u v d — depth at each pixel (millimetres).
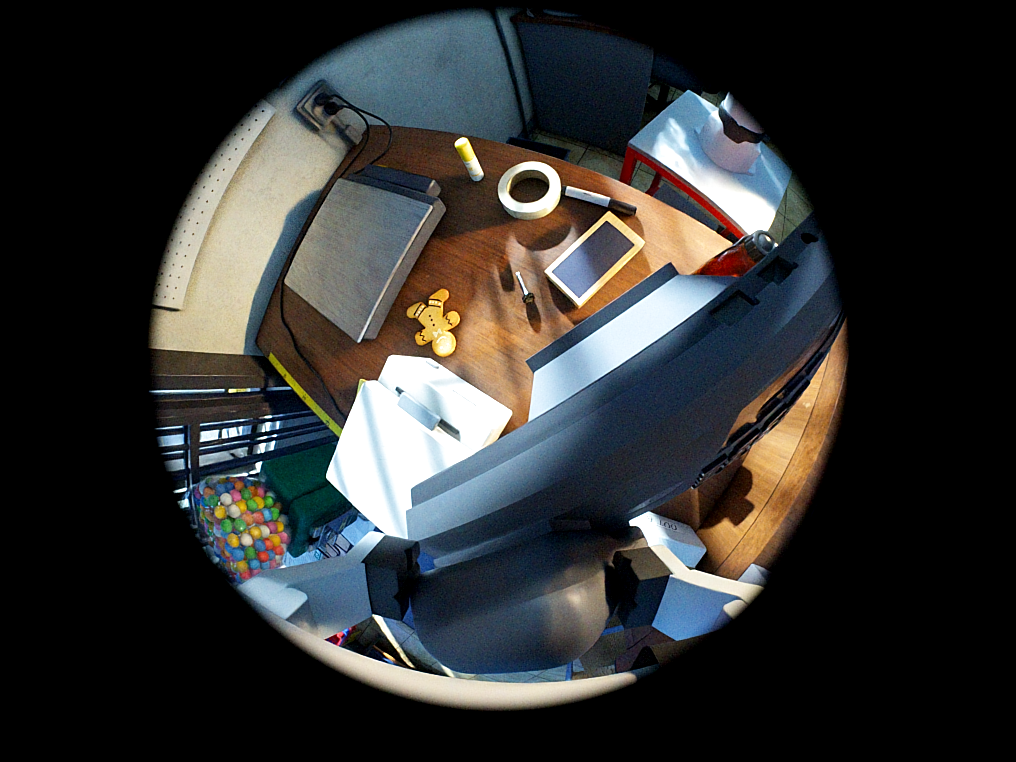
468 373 456
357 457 325
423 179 449
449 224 479
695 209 784
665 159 460
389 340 497
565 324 421
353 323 447
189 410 377
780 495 220
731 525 281
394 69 488
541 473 61
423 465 301
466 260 466
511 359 439
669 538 294
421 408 308
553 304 426
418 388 339
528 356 433
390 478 311
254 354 640
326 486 493
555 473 59
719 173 426
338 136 520
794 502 190
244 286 524
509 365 439
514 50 737
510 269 446
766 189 391
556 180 408
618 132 1007
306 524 401
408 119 660
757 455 311
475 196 469
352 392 515
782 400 76
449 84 671
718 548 276
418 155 510
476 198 469
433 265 482
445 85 663
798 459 218
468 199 472
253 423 629
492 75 774
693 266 373
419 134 515
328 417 530
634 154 503
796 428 248
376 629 1405
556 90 927
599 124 1021
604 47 572
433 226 464
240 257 476
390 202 443
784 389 64
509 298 444
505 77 831
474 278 461
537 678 1098
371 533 63
